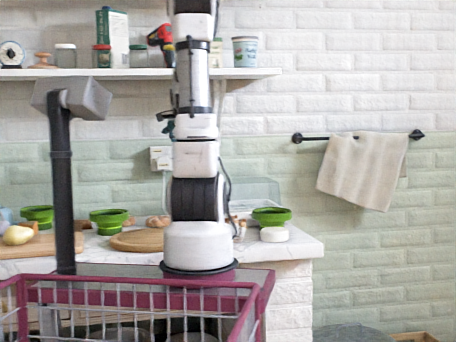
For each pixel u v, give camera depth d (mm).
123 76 1805
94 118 1305
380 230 2257
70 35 1959
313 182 2180
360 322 2066
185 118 1210
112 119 2015
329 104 2161
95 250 1566
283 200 2165
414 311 2321
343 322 2265
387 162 2137
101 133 2010
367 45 2166
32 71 1717
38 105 1286
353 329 2110
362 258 2252
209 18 1223
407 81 2213
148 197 2065
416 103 2230
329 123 2169
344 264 2240
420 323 2332
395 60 2194
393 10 2175
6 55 1740
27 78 1823
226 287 1126
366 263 2258
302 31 2115
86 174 2015
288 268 1645
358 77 2172
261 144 2127
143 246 1525
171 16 1227
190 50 1214
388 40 2181
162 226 1851
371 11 2159
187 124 1210
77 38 1962
